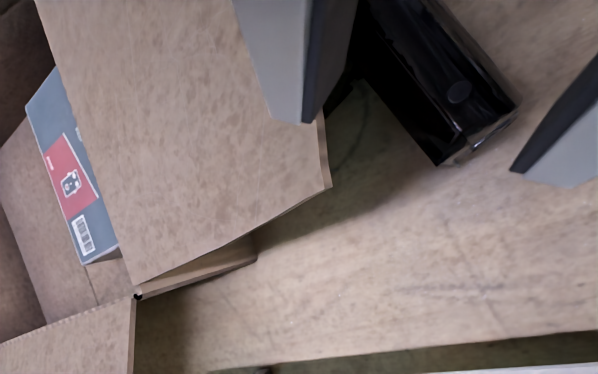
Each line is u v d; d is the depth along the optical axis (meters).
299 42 0.052
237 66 0.111
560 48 0.177
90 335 0.217
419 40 0.164
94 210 0.301
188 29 0.120
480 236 0.212
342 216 0.250
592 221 0.188
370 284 0.253
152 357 0.409
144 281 0.188
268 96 0.064
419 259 0.232
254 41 0.056
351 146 0.234
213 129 0.125
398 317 0.250
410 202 0.226
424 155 0.215
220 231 0.138
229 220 0.133
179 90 0.130
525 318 0.213
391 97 0.176
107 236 0.301
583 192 0.186
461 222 0.215
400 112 0.176
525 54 0.184
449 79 0.162
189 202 0.145
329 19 0.051
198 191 0.139
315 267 0.272
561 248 0.196
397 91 0.173
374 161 0.230
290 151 0.107
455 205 0.214
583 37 0.173
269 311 0.306
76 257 0.423
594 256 0.191
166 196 0.154
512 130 0.193
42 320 0.501
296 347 0.302
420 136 0.174
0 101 0.361
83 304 0.444
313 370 0.300
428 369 0.249
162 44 0.129
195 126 0.130
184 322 0.365
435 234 0.224
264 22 0.052
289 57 0.055
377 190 0.234
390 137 0.222
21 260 0.488
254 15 0.052
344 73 0.200
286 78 0.059
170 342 0.385
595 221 0.187
